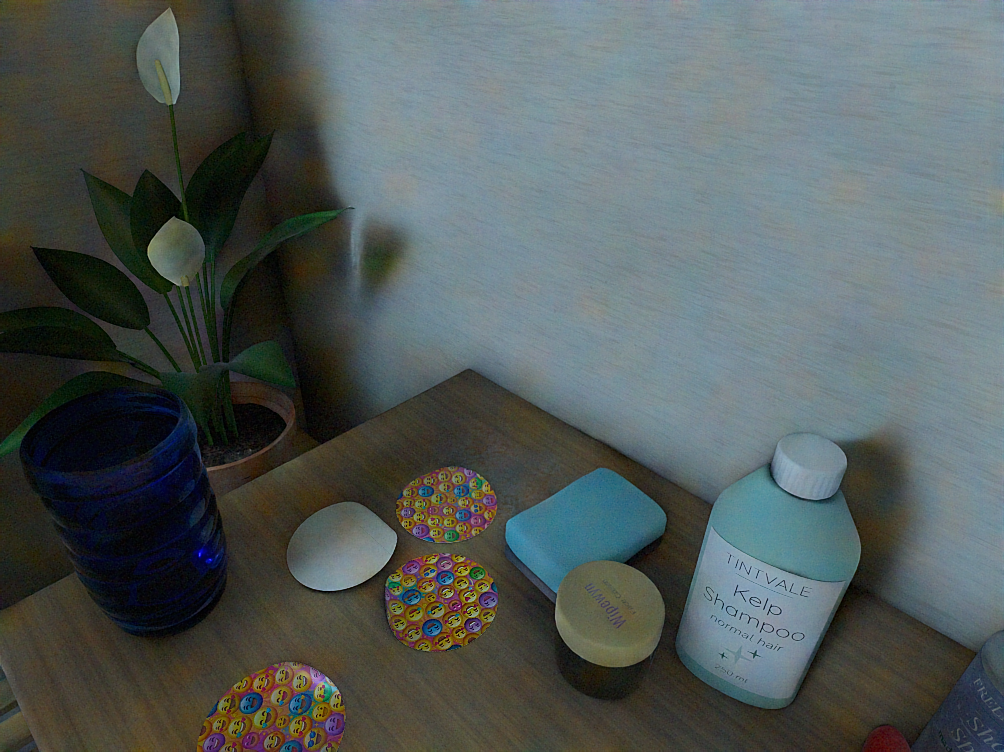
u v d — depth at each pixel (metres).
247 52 0.726
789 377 0.423
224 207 0.629
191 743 0.346
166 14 0.539
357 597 0.425
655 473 0.533
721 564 0.333
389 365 0.775
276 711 0.361
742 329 0.433
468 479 0.517
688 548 0.467
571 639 0.352
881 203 0.347
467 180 0.560
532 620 0.414
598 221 0.481
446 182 0.580
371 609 0.418
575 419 0.583
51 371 0.725
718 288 0.434
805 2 0.336
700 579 0.352
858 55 0.329
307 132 0.704
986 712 0.288
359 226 0.704
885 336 0.372
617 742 0.352
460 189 0.571
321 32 0.621
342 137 0.663
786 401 0.431
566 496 0.459
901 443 0.389
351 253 0.737
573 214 0.494
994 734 0.286
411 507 0.492
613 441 0.560
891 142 0.333
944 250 0.335
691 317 0.457
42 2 0.595
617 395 0.535
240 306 0.861
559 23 0.440
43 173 0.647
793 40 0.346
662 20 0.391
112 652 0.388
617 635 0.346
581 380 0.558
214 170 0.653
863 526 0.427
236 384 0.755
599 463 0.541
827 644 0.405
